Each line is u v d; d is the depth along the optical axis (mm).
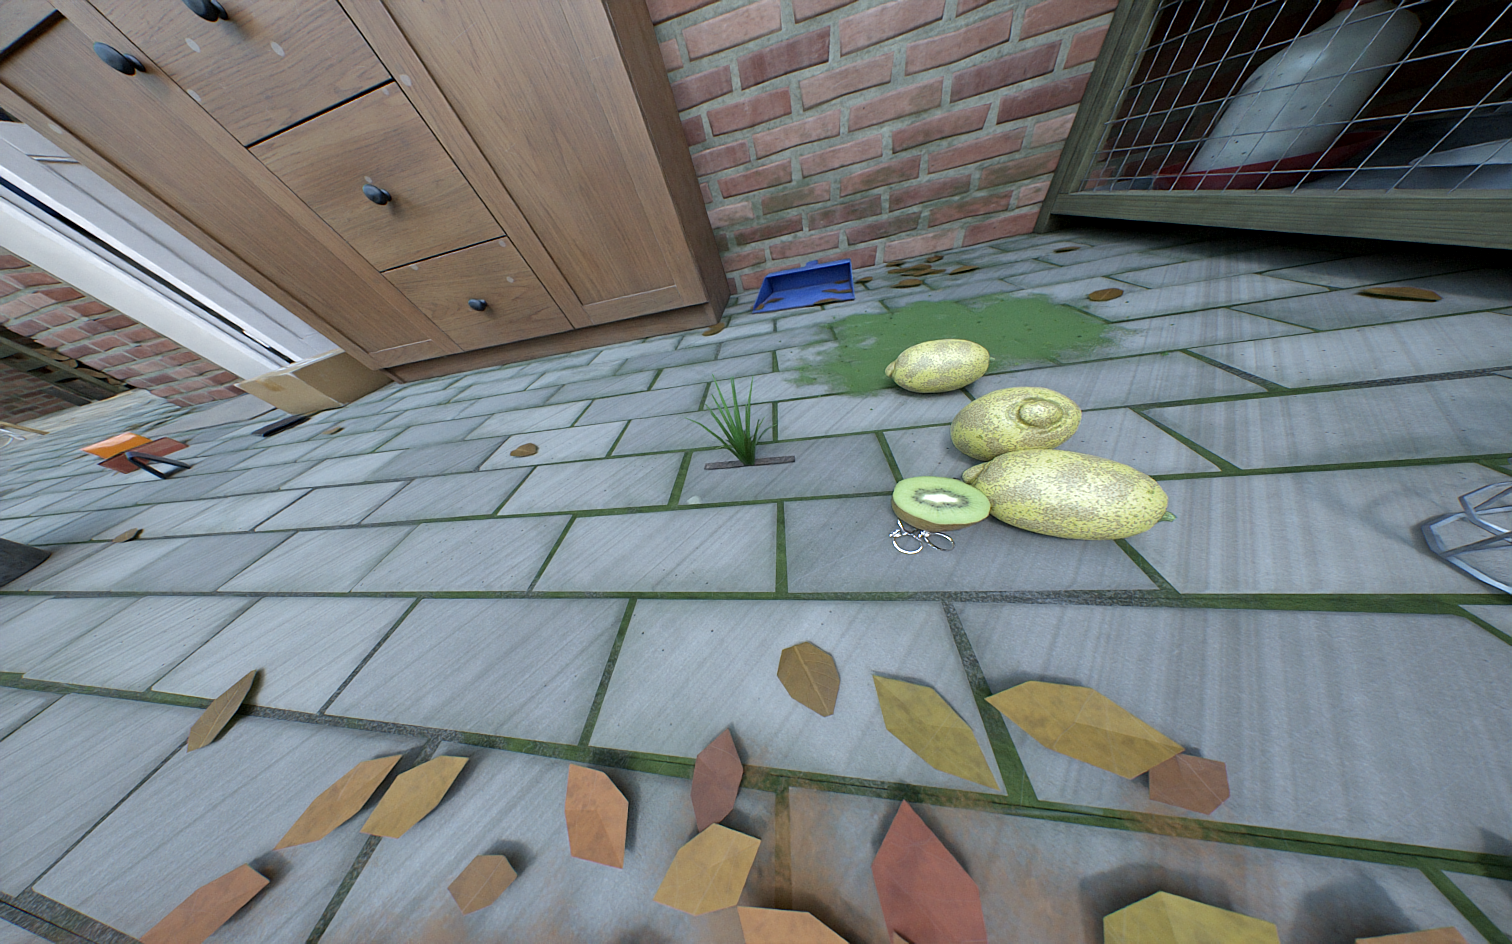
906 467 313
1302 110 515
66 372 3528
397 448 638
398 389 1008
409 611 309
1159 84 671
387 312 835
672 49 674
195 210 674
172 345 1473
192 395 1648
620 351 827
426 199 627
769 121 749
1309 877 118
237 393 1623
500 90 511
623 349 835
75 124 576
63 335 1387
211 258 1549
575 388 682
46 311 1296
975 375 348
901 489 241
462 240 681
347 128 552
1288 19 601
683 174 706
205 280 1512
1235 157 575
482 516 404
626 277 728
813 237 927
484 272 732
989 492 225
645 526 326
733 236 939
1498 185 355
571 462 460
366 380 1045
